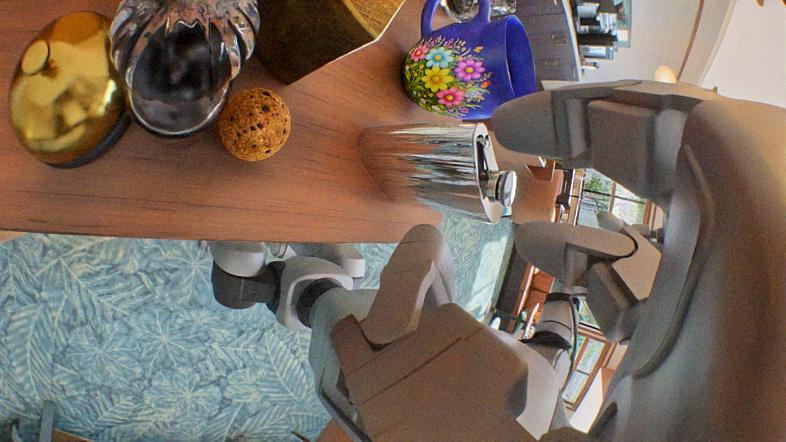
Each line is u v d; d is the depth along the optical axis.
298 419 1.396
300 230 0.200
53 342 0.334
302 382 1.368
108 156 0.085
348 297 0.302
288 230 0.192
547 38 1.769
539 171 2.249
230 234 0.158
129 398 0.594
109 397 0.513
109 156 0.086
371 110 0.223
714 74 0.925
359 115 0.215
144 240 0.661
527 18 1.610
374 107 0.225
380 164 0.215
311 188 0.199
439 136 0.161
